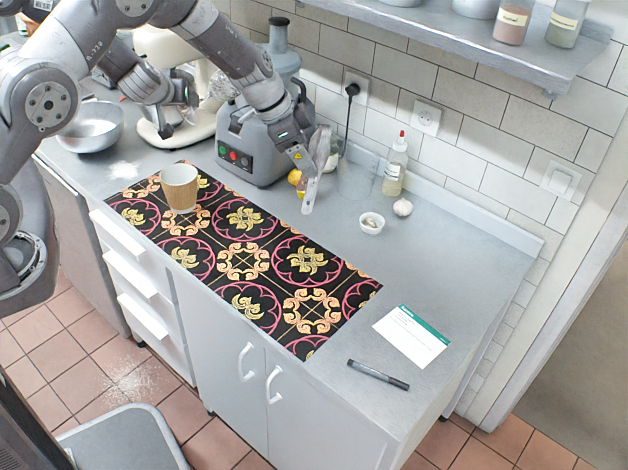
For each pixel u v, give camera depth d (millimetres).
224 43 689
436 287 1208
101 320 2140
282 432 1332
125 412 1578
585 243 1206
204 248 1254
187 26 631
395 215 1402
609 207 1117
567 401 1980
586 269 1239
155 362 2007
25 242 653
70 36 515
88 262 1797
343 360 1038
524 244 1306
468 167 1324
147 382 1935
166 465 1460
